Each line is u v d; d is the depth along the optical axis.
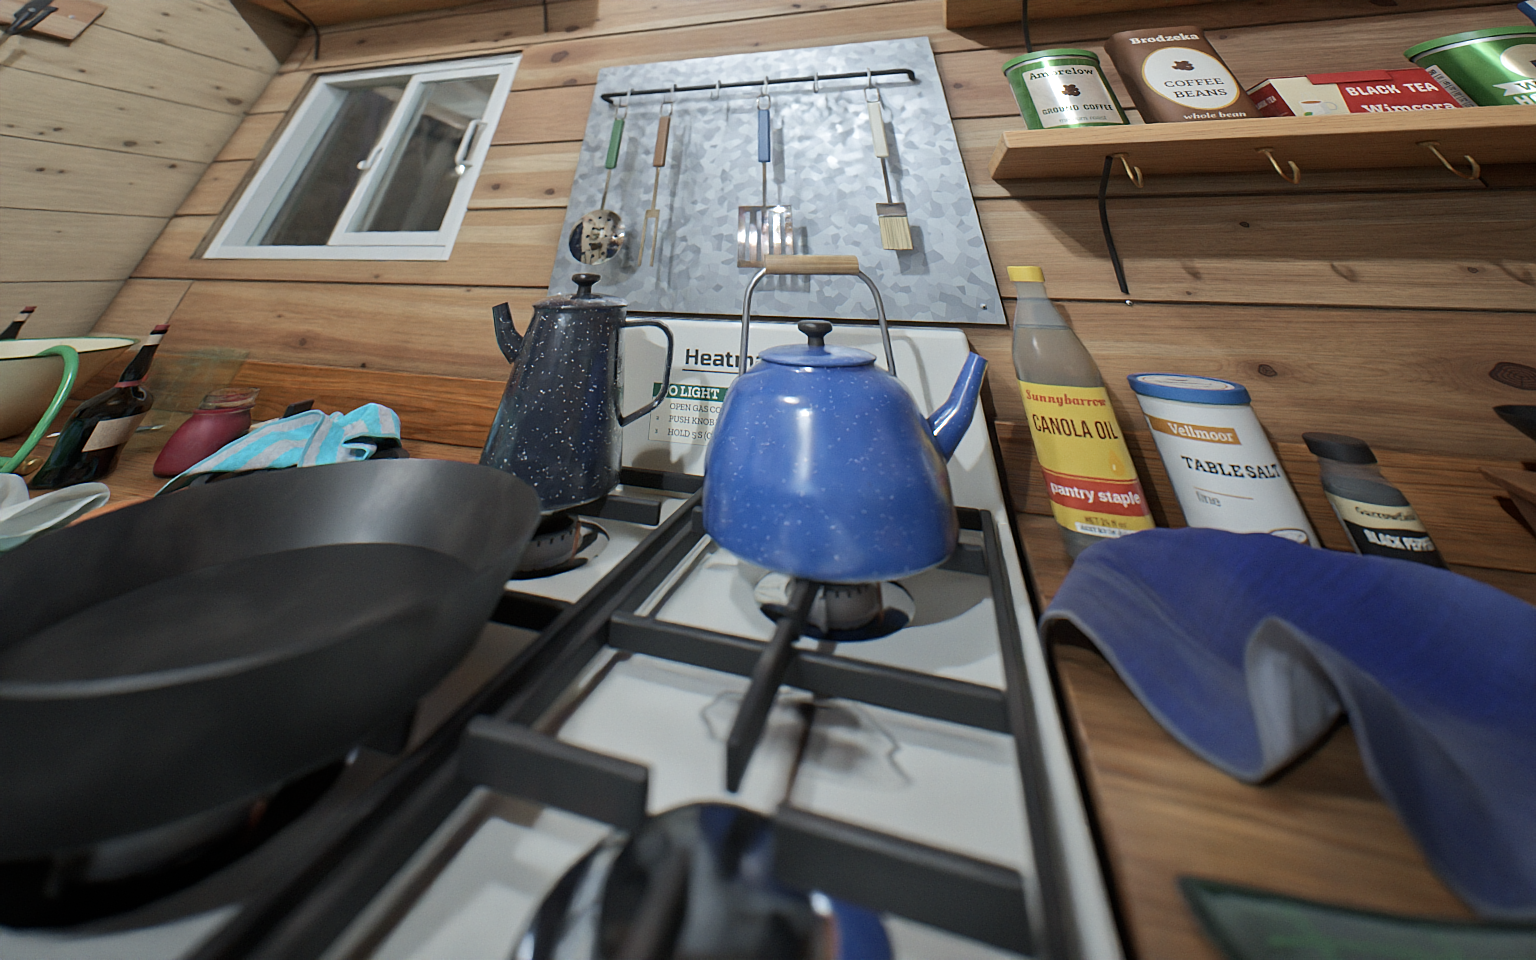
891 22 0.900
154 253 1.027
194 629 0.268
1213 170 0.617
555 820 0.220
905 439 0.381
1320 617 0.300
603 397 0.474
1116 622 0.300
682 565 0.405
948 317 0.600
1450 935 0.171
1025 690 0.290
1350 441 0.418
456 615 0.240
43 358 0.661
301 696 0.199
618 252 0.757
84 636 0.263
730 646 0.290
